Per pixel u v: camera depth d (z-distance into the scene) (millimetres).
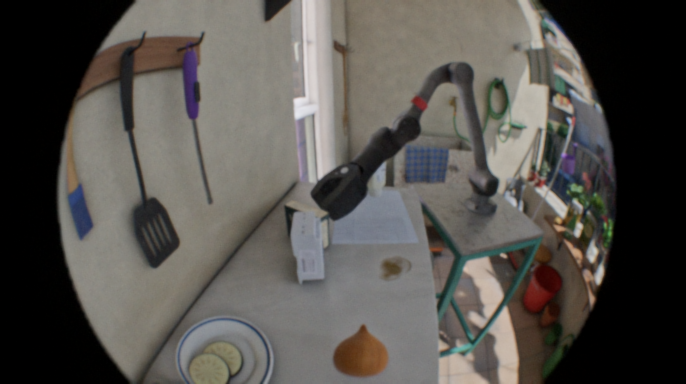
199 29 308
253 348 287
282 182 784
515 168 1711
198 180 398
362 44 1594
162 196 311
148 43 195
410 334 316
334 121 1458
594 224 599
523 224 586
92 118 145
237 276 444
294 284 430
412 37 1479
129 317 207
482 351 887
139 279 250
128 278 227
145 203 252
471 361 852
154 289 279
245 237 576
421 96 538
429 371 249
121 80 163
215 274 453
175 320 315
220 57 396
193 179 384
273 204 728
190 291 370
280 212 686
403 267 462
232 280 432
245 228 575
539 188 1431
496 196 771
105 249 188
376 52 1602
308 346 307
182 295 346
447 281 589
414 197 748
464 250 518
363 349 216
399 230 584
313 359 285
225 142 470
